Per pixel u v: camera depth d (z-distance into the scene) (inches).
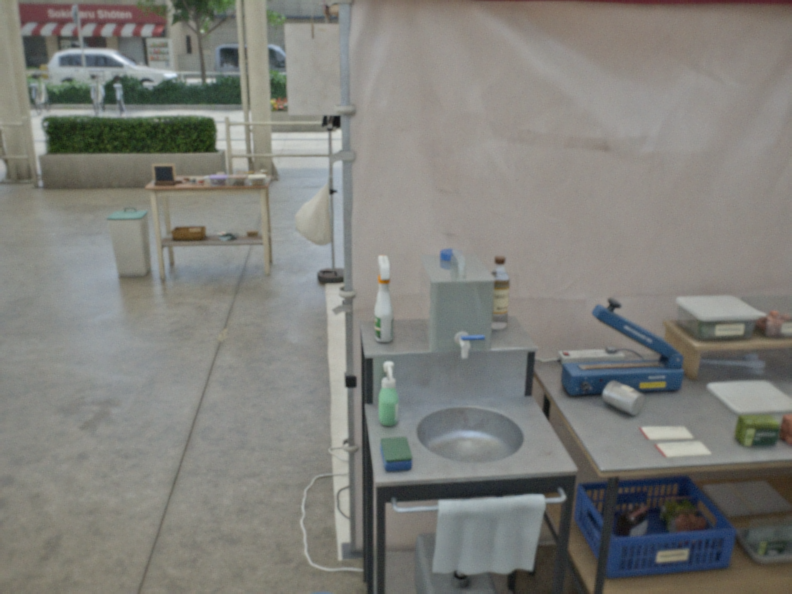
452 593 74.33
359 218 80.37
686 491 84.00
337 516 104.49
